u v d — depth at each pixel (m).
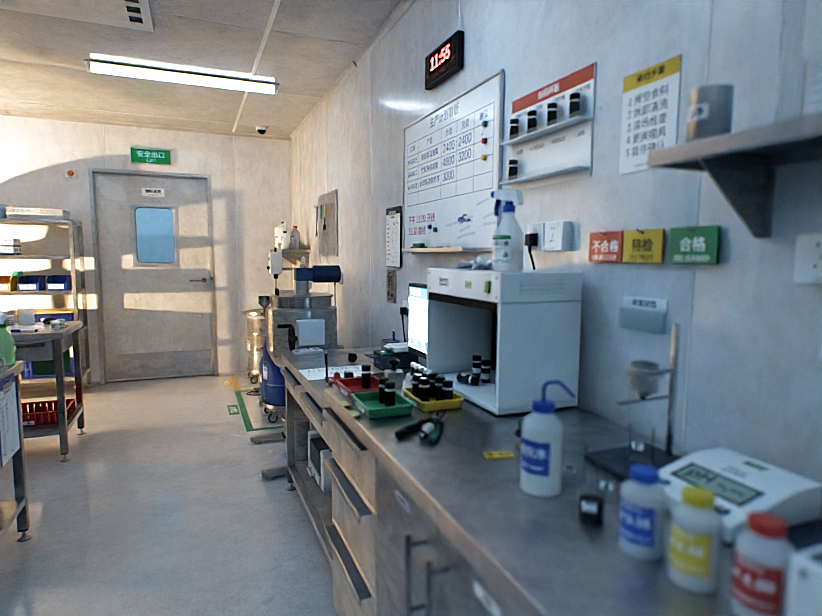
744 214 1.000
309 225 4.956
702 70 1.139
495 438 1.235
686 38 1.172
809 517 0.839
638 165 1.304
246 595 1.996
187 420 4.082
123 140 5.046
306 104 4.380
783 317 1.000
